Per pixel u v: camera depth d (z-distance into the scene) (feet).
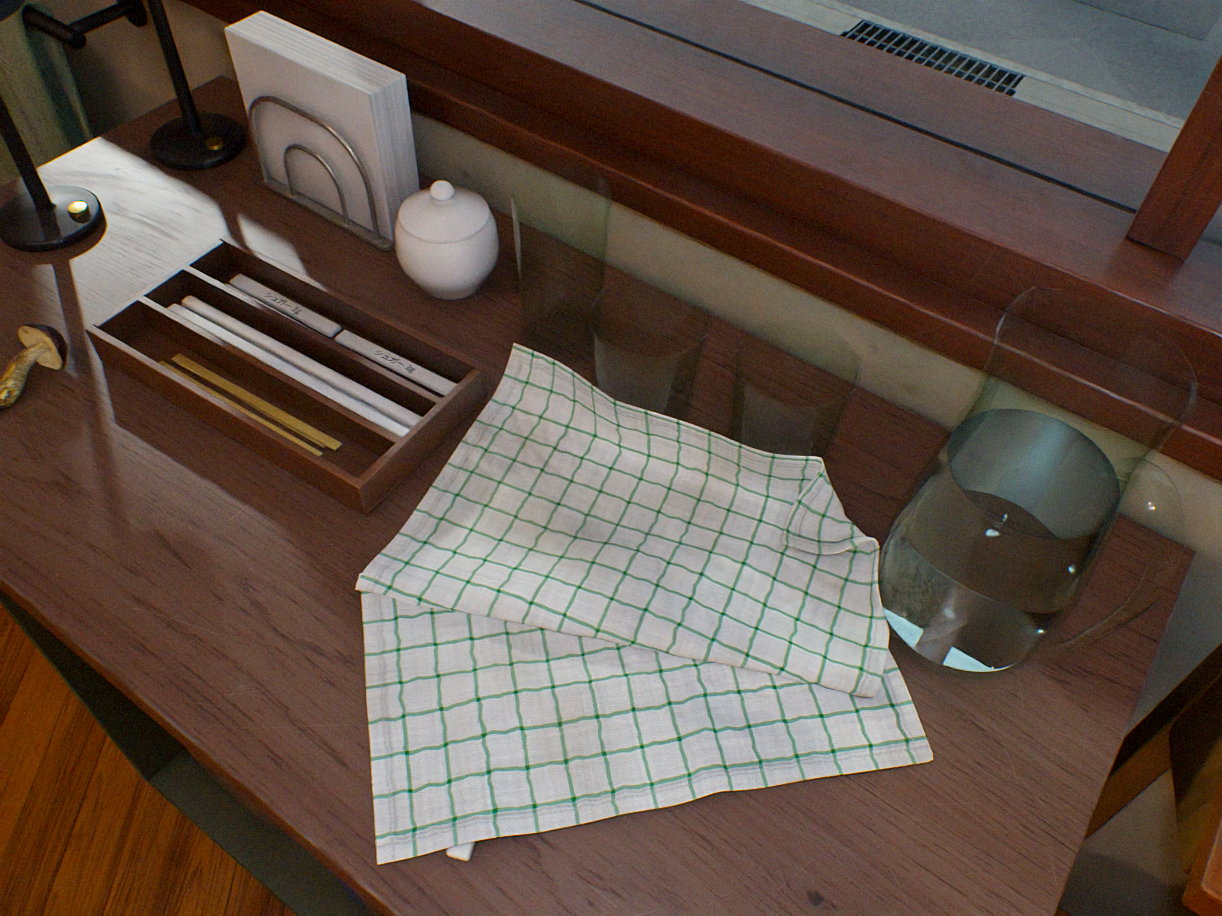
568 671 1.777
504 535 1.969
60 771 4.613
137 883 4.311
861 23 9.624
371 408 2.134
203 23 3.000
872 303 2.016
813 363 2.381
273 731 1.696
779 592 1.895
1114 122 8.640
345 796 1.630
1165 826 2.675
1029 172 2.032
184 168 2.708
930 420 2.275
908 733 1.735
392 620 1.839
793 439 2.173
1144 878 2.874
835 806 1.651
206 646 1.795
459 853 1.564
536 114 2.344
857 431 2.195
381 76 2.277
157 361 2.225
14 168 3.839
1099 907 3.105
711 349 2.345
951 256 1.954
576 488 2.056
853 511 2.051
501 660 1.789
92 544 1.925
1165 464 1.983
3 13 2.079
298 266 2.478
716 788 1.638
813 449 2.156
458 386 2.100
